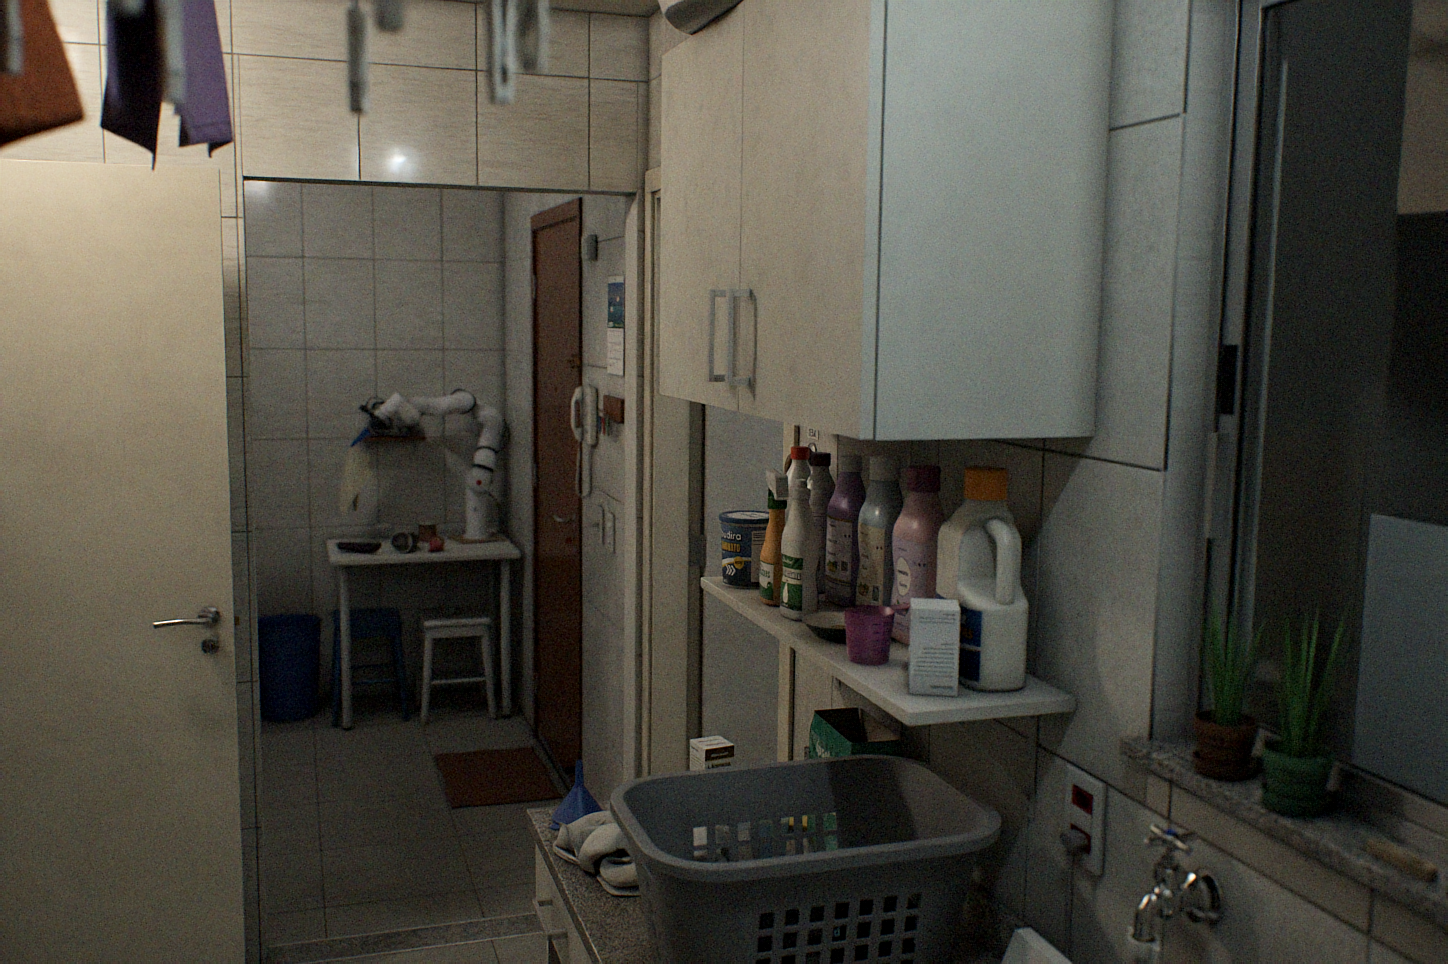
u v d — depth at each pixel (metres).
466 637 6.312
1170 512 1.550
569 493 4.844
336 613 5.895
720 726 3.819
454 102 3.498
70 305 3.022
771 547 2.230
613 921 1.994
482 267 6.126
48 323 3.012
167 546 3.148
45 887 3.156
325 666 6.126
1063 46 1.590
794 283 1.760
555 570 5.142
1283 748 1.391
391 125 3.457
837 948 1.758
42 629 3.086
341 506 5.821
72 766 3.142
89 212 3.011
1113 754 1.646
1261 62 1.457
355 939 3.799
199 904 3.271
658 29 3.542
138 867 3.216
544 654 5.418
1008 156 1.585
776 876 1.628
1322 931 1.317
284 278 5.867
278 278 5.860
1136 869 1.608
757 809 1.965
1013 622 1.726
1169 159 1.513
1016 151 1.587
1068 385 1.648
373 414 5.790
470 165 3.530
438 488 6.187
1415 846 1.269
